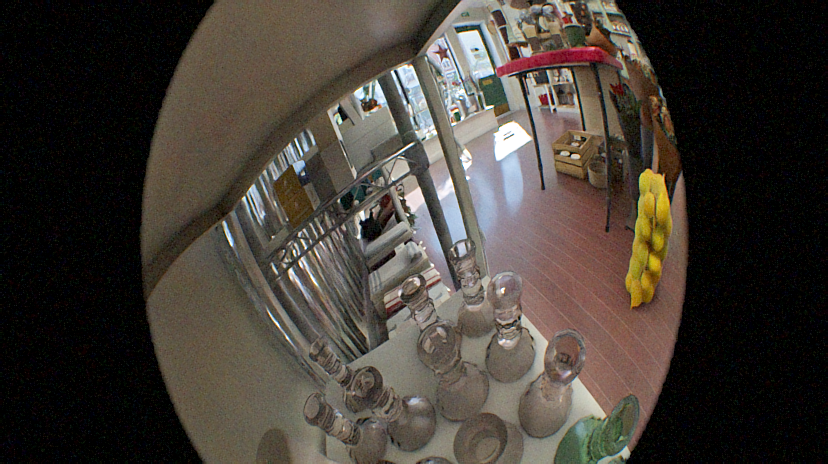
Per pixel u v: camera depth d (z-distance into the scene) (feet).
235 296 0.693
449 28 9.236
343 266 3.105
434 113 0.771
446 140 0.815
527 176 4.539
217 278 0.574
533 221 3.266
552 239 2.696
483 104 10.042
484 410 0.571
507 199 4.255
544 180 3.998
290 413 0.705
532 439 0.379
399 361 0.940
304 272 1.655
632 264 1.029
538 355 0.603
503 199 4.342
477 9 8.935
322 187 1.200
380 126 1.199
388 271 2.848
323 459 0.317
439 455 0.504
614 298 1.299
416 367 0.871
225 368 0.414
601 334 1.216
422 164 0.952
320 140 0.822
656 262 0.506
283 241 0.928
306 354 0.909
